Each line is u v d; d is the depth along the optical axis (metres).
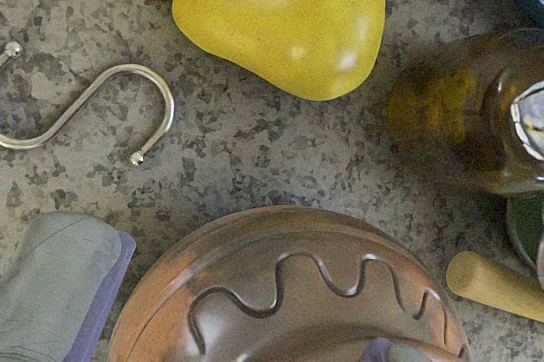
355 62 0.255
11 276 0.066
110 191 0.294
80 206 0.292
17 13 0.276
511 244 0.353
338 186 0.323
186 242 0.232
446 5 0.328
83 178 0.291
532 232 0.352
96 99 0.289
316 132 0.317
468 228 0.345
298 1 0.246
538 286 0.330
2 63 0.271
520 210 0.346
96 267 0.072
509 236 0.344
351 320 0.195
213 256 0.213
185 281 0.210
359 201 0.327
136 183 0.297
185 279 0.211
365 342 0.168
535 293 0.326
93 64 0.287
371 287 0.205
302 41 0.249
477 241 0.347
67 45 0.283
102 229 0.078
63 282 0.067
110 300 0.072
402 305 0.207
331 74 0.257
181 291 0.206
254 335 0.191
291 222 0.222
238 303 0.198
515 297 0.320
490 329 0.355
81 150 0.289
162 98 0.296
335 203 0.324
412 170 0.333
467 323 0.351
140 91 0.293
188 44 0.297
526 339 0.362
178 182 0.302
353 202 0.326
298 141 0.315
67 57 0.283
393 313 0.203
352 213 0.327
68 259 0.070
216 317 0.196
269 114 0.310
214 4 0.259
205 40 0.270
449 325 0.220
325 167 0.320
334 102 0.318
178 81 0.297
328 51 0.249
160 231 0.302
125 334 0.213
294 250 0.209
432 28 0.327
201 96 0.301
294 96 0.312
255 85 0.307
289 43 0.251
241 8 0.256
